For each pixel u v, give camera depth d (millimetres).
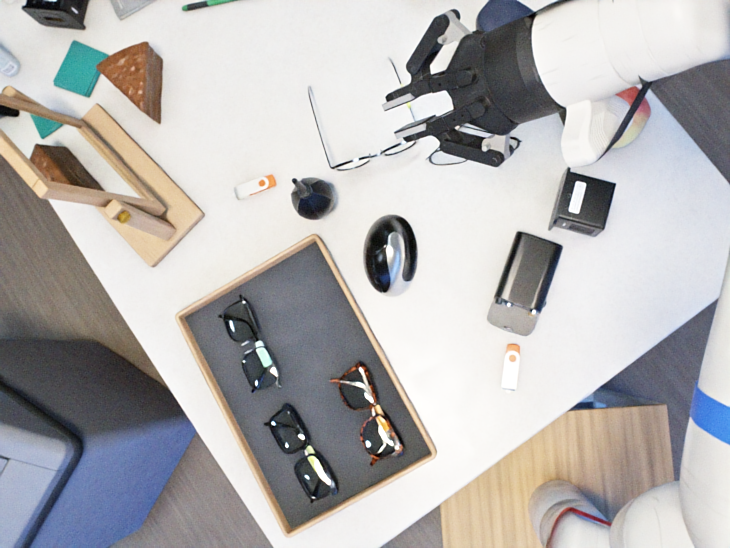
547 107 505
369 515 947
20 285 1850
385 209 989
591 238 951
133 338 1797
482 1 1005
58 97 1069
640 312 933
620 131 501
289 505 953
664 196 945
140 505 1628
